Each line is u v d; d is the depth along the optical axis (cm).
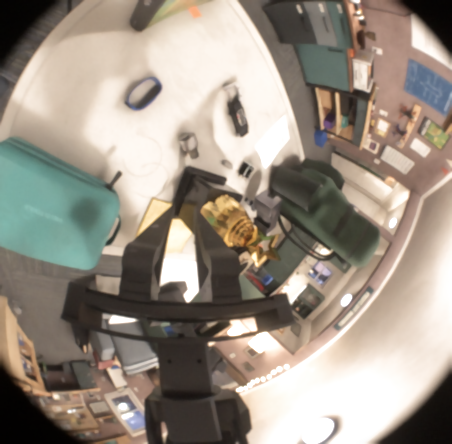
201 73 19.2
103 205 15.8
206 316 7.3
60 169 10.7
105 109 13.9
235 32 15.9
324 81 108.4
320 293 373.1
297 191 42.2
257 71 24.6
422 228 106.7
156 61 13.9
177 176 29.0
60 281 71.0
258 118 33.4
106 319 98.7
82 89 9.7
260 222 46.0
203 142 28.4
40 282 54.2
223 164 35.2
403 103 67.2
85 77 8.9
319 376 108.8
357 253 36.6
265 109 33.0
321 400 61.1
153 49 12.2
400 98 66.1
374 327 102.0
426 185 106.7
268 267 435.4
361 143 149.0
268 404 112.0
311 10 30.8
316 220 44.9
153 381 204.3
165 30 10.7
